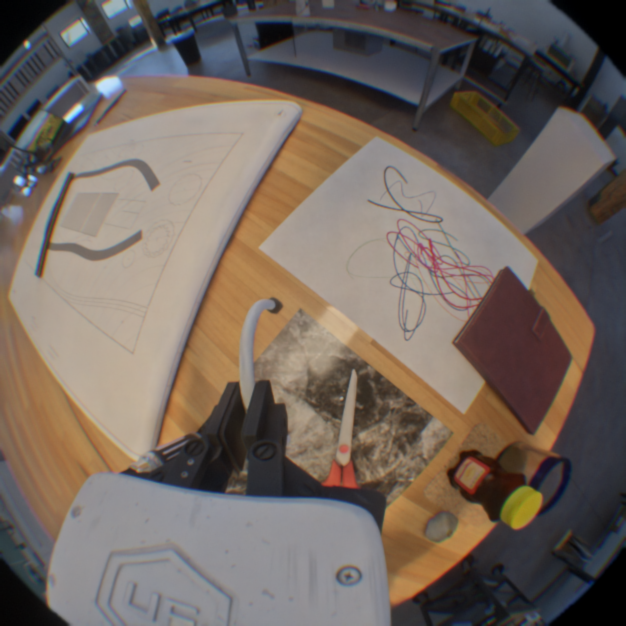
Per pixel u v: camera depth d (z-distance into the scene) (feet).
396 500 0.851
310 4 3.466
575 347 0.882
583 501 2.483
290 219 1.121
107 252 1.052
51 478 0.924
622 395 2.996
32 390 1.073
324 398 0.957
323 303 1.037
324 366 0.981
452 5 3.311
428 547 0.768
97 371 0.922
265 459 0.272
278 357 1.000
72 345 0.981
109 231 1.085
